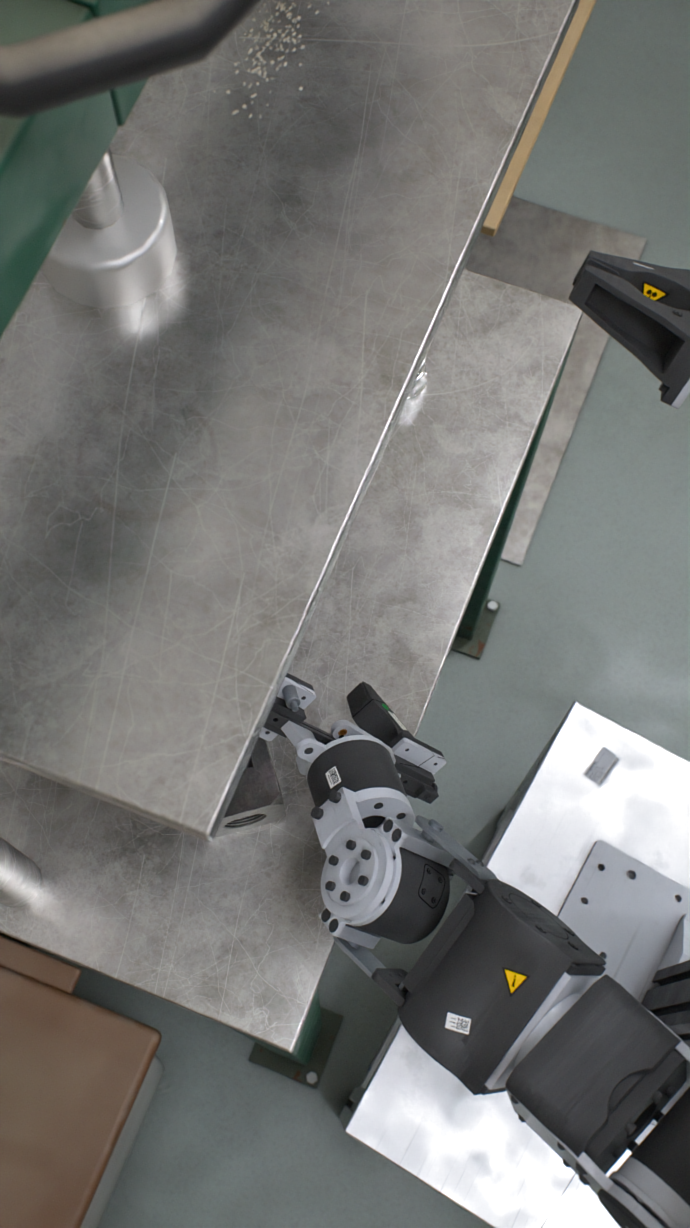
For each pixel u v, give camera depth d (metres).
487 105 0.669
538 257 1.927
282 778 0.904
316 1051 1.514
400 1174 1.473
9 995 1.116
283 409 0.604
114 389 0.607
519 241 1.937
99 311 0.622
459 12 0.691
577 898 1.111
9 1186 1.063
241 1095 1.501
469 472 0.994
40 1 0.452
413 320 0.622
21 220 0.454
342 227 0.641
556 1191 1.037
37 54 0.381
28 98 0.385
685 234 1.949
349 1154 1.480
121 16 0.386
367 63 0.678
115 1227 1.451
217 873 0.880
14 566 0.573
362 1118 1.054
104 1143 1.074
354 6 0.692
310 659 0.937
